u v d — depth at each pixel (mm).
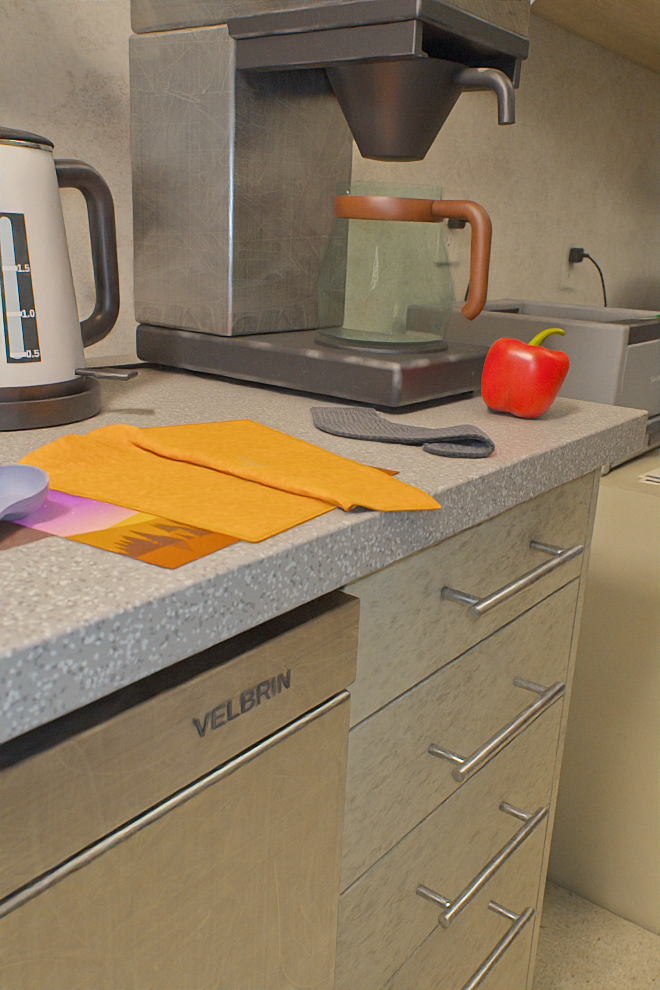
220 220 891
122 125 1045
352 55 767
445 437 692
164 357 981
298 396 893
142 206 954
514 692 888
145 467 600
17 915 401
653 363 1467
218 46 848
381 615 647
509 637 848
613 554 1366
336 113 974
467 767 728
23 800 390
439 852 824
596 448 811
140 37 906
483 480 642
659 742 1384
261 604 466
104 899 444
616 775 1441
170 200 927
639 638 1369
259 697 510
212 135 875
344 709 589
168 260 947
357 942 729
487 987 1013
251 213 903
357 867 701
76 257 1033
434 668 735
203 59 862
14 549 448
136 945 472
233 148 866
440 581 710
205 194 896
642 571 1344
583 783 1481
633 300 2501
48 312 703
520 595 847
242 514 512
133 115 934
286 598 482
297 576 486
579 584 975
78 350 744
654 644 1356
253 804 529
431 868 817
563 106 1914
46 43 949
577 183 2051
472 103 1629
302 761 562
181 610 418
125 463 607
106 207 798
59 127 981
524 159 1829
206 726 477
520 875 1023
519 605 851
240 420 764
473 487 632
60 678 369
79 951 438
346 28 765
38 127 962
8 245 672
